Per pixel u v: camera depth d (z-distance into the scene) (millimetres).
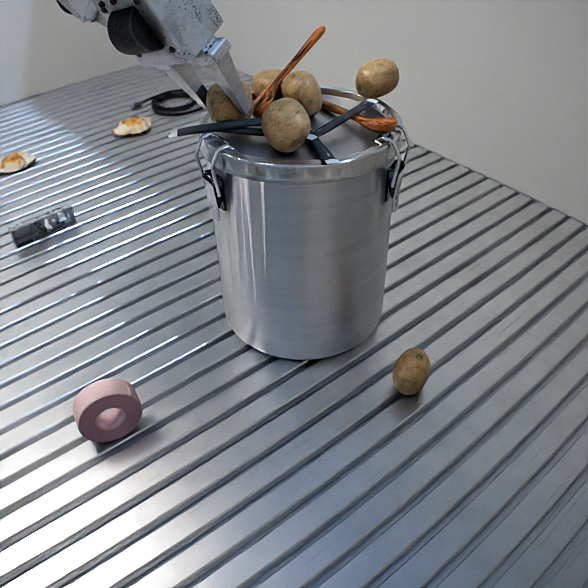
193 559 495
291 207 551
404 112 1131
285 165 520
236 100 557
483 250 860
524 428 599
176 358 694
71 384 661
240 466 575
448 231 903
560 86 846
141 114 1304
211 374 673
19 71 1392
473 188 1004
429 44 1010
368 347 703
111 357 696
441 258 856
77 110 1350
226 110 569
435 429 604
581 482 556
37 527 524
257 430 609
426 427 606
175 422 618
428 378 661
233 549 507
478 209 948
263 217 565
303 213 555
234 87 545
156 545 505
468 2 908
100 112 1327
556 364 672
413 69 1065
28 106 1393
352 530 516
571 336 707
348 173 533
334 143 570
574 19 780
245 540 513
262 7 1335
